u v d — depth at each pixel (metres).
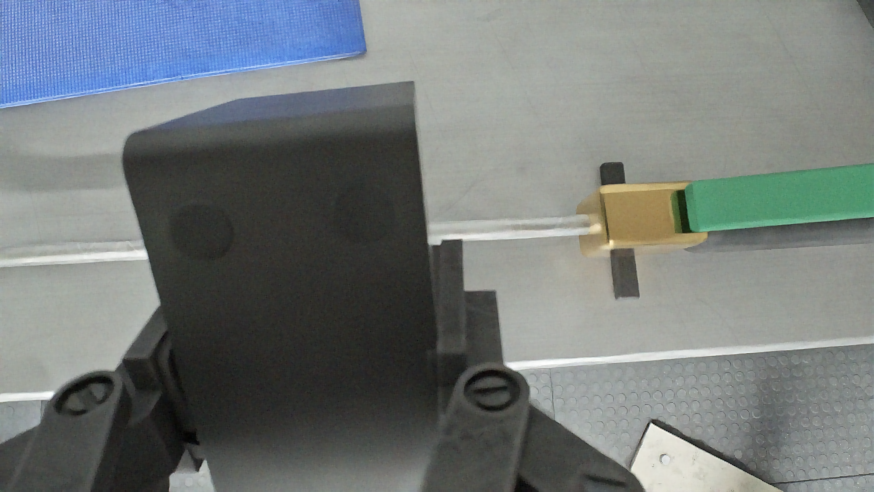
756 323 0.234
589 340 0.230
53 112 0.239
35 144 0.237
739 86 0.253
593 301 0.233
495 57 0.251
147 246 0.089
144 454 0.098
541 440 0.087
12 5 0.244
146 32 0.243
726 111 0.250
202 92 0.243
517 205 0.239
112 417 0.088
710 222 0.189
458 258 0.118
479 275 0.233
